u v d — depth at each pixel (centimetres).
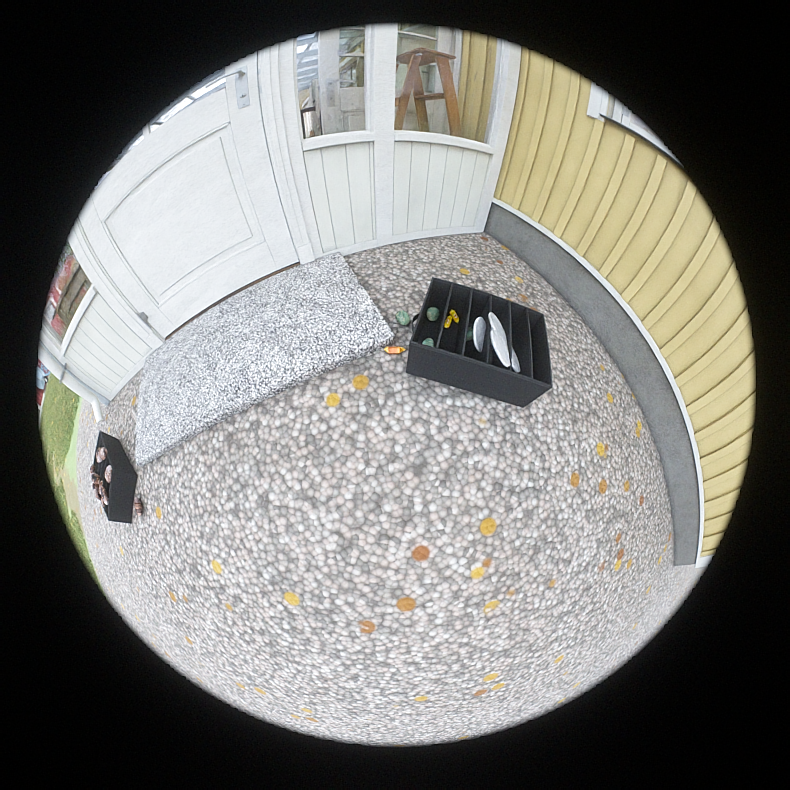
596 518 43.3
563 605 30.0
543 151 44.6
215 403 54.9
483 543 44.3
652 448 51.6
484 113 47.4
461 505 49.2
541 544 42.4
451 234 108.6
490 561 41.8
